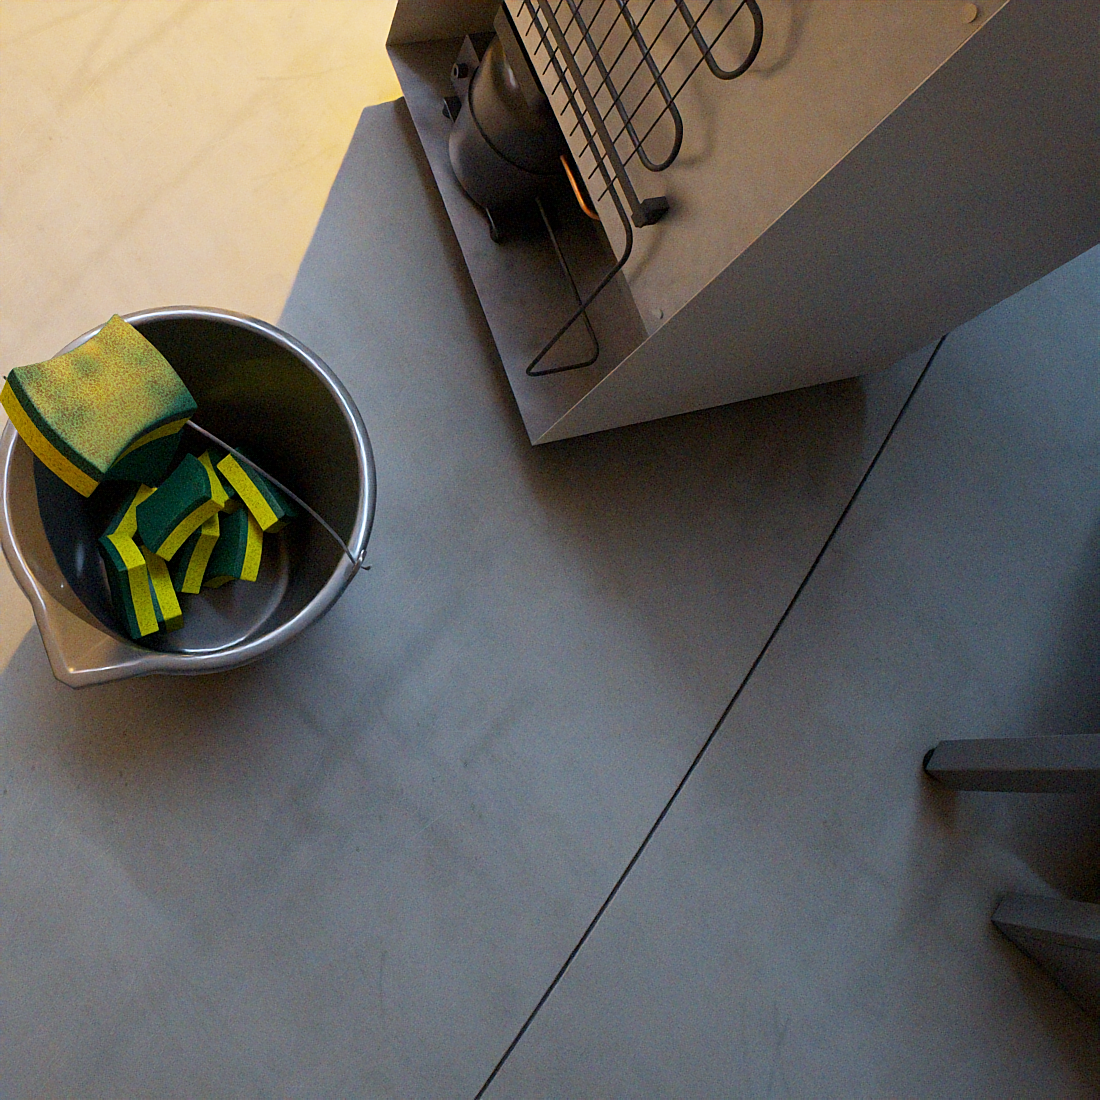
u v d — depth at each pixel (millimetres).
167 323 659
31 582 597
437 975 771
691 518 886
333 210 973
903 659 851
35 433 398
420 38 970
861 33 402
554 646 850
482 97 818
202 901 786
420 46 972
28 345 925
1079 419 924
